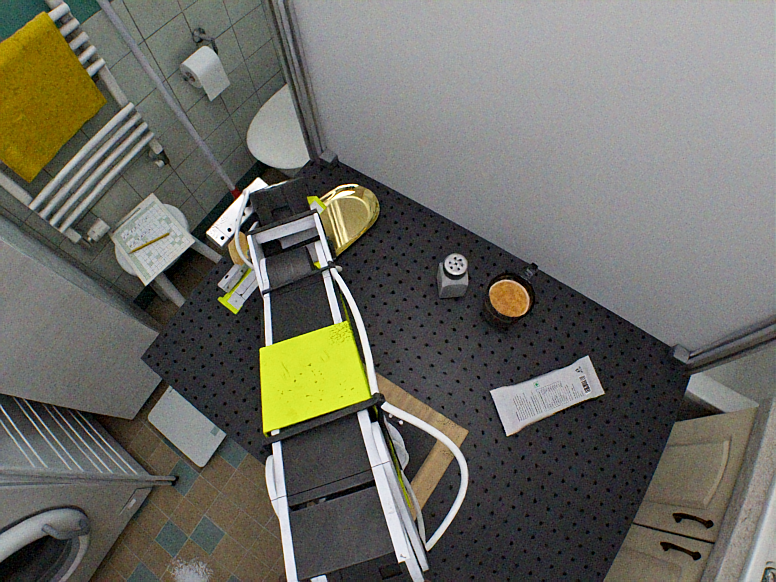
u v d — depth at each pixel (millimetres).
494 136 545
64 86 783
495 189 638
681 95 344
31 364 837
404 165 728
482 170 619
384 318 717
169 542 1224
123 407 1246
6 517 712
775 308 463
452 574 557
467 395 664
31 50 675
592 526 578
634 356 685
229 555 1217
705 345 619
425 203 795
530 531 579
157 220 1210
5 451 784
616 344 694
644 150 421
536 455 625
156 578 1172
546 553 565
